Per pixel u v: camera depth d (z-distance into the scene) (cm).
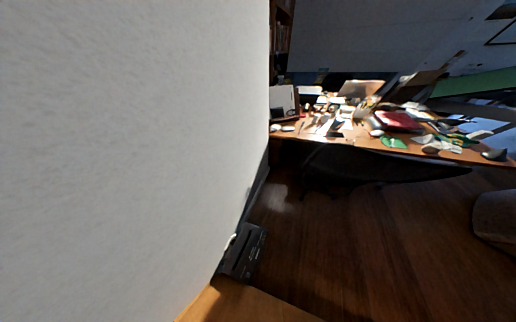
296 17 191.4
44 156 9.0
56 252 11.0
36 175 9.0
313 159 58.3
